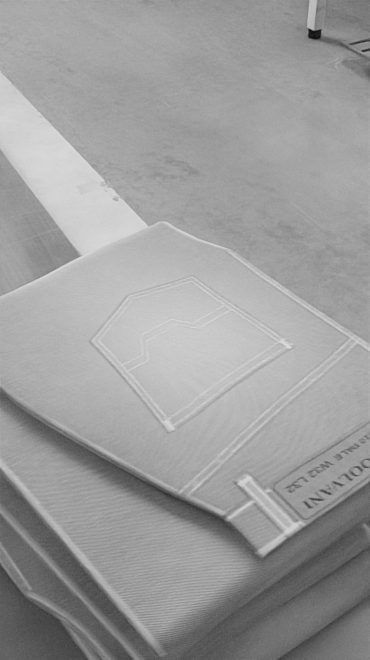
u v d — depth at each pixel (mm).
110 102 2377
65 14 2890
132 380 673
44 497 596
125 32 2765
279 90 2429
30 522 617
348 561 690
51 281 775
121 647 566
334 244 1845
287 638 645
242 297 753
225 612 571
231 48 2660
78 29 2787
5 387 667
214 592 543
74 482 606
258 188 2023
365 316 1658
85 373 680
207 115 2313
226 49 2654
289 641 646
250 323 725
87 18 2860
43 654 660
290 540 571
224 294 758
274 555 563
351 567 686
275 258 1807
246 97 2396
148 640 518
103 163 2118
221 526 581
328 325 720
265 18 2850
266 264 1791
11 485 644
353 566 686
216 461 610
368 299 1699
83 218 1128
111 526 579
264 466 604
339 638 669
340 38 2716
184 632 526
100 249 806
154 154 2151
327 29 2774
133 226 1113
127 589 543
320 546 637
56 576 592
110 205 1152
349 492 588
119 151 2164
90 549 565
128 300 751
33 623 680
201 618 532
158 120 2293
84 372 681
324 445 618
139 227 1111
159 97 2399
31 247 1058
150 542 570
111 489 602
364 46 2484
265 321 727
